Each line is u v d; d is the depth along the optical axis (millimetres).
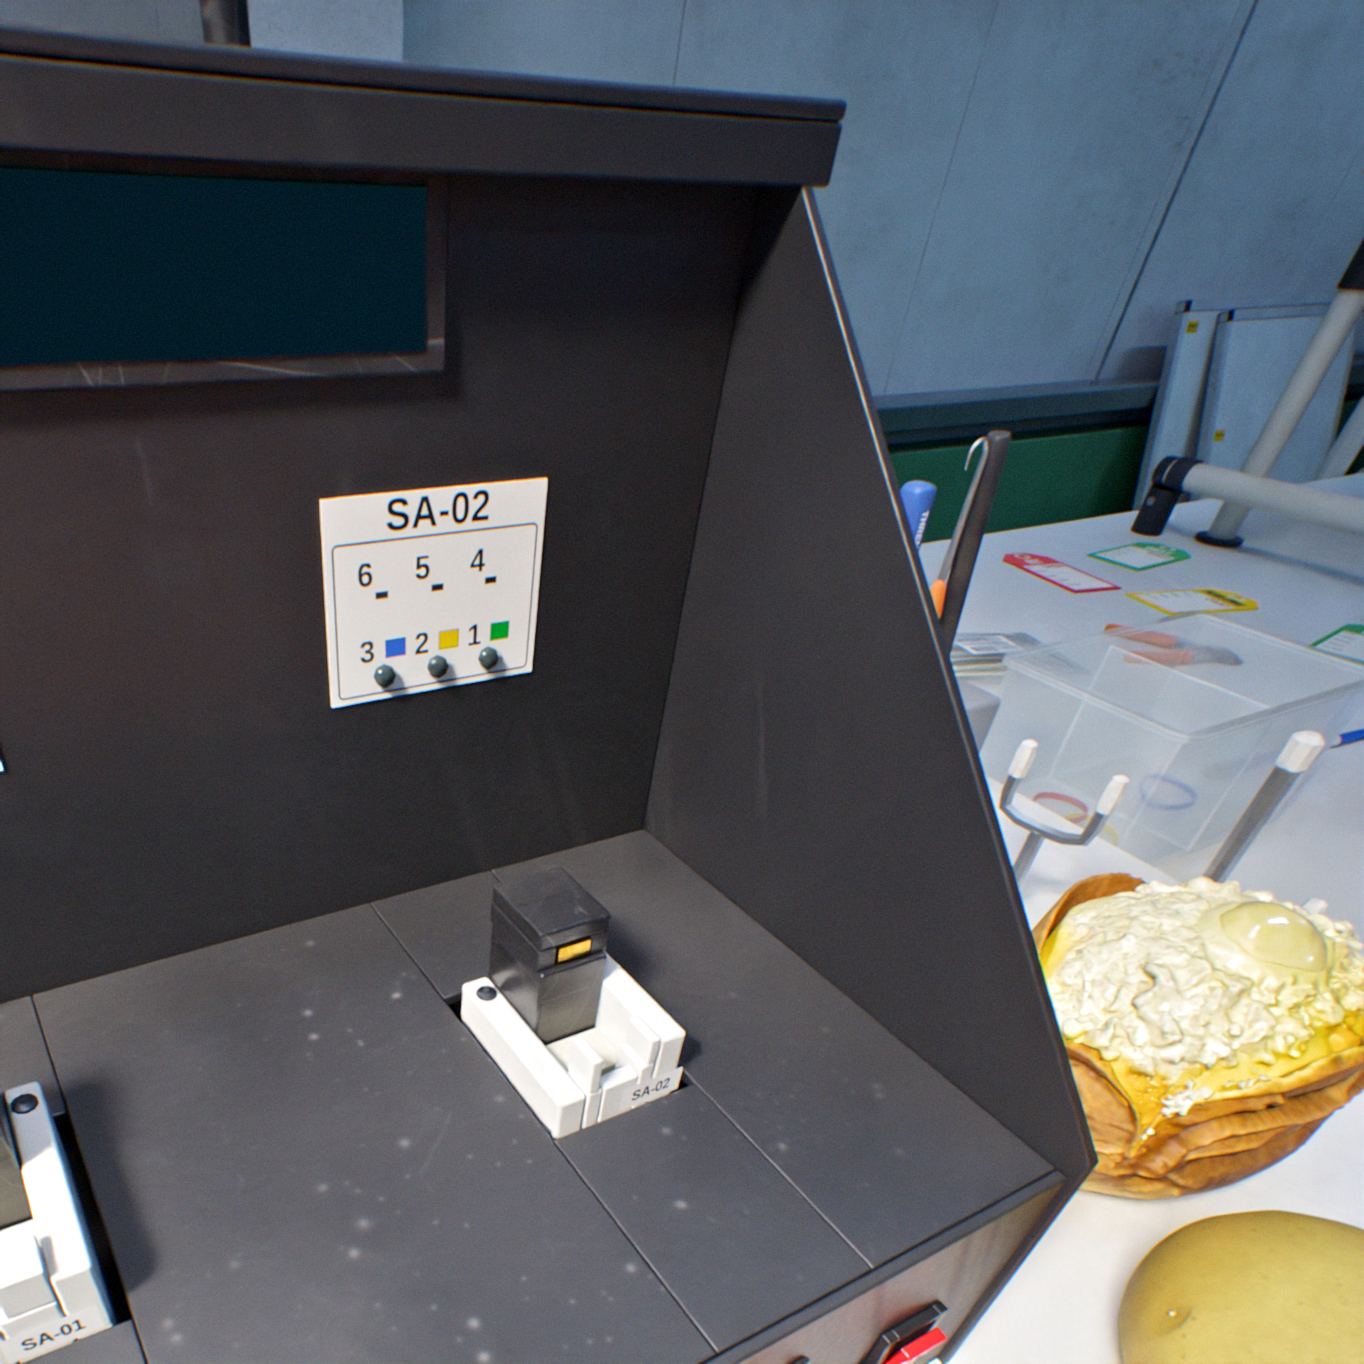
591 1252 180
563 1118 203
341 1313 169
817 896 238
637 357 203
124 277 152
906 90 2514
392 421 187
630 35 2148
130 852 217
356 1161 194
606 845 286
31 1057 212
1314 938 248
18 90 128
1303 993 241
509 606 224
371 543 199
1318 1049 247
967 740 190
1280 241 3479
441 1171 193
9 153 138
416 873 261
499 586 219
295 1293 171
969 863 197
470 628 223
